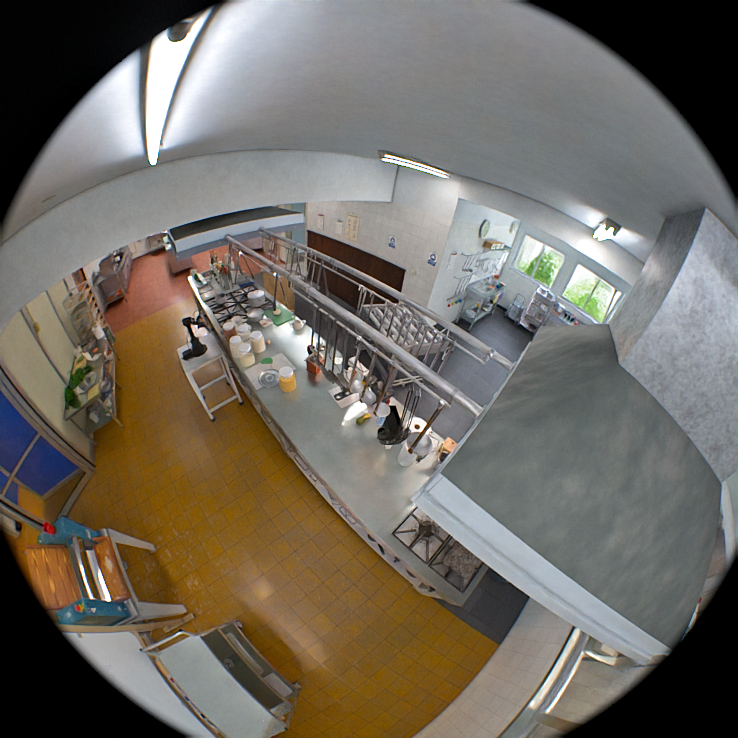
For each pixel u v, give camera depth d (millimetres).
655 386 320
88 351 2070
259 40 96
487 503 428
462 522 504
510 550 417
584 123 173
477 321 5320
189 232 1543
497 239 4134
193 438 2421
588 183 484
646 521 261
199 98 239
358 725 629
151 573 1240
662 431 298
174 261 4928
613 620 211
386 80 277
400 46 141
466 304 4974
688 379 242
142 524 1545
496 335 5039
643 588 194
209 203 1542
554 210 1730
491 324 5358
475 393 3659
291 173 1895
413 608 1599
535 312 5404
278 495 2219
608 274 3579
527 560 387
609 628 219
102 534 852
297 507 2172
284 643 1201
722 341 144
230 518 1931
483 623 1459
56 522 477
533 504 393
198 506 1913
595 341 548
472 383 3809
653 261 332
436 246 3014
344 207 3753
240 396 2980
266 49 126
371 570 1842
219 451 2400
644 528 258
